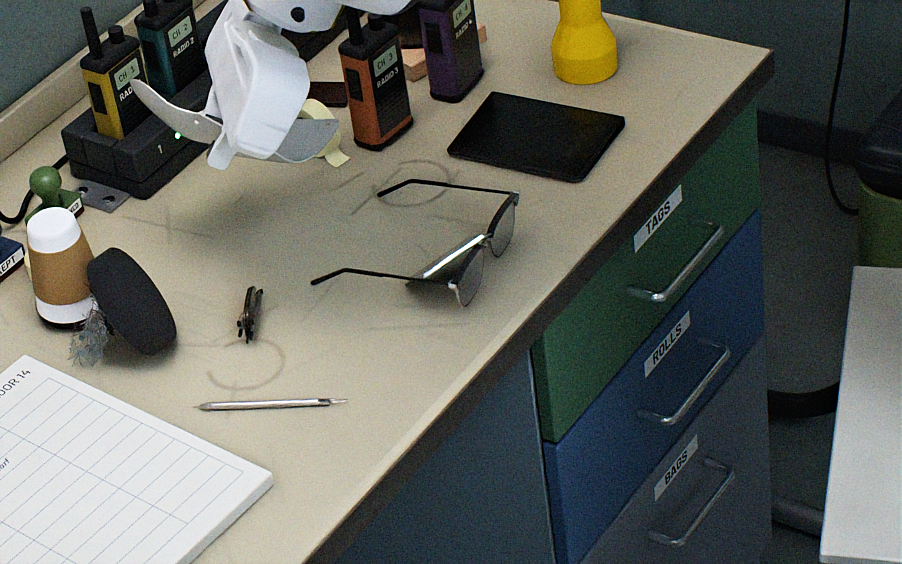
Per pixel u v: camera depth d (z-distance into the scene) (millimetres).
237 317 1831
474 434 1956
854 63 2953
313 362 1760
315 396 1724
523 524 1986
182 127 1793
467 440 1969
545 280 1789
